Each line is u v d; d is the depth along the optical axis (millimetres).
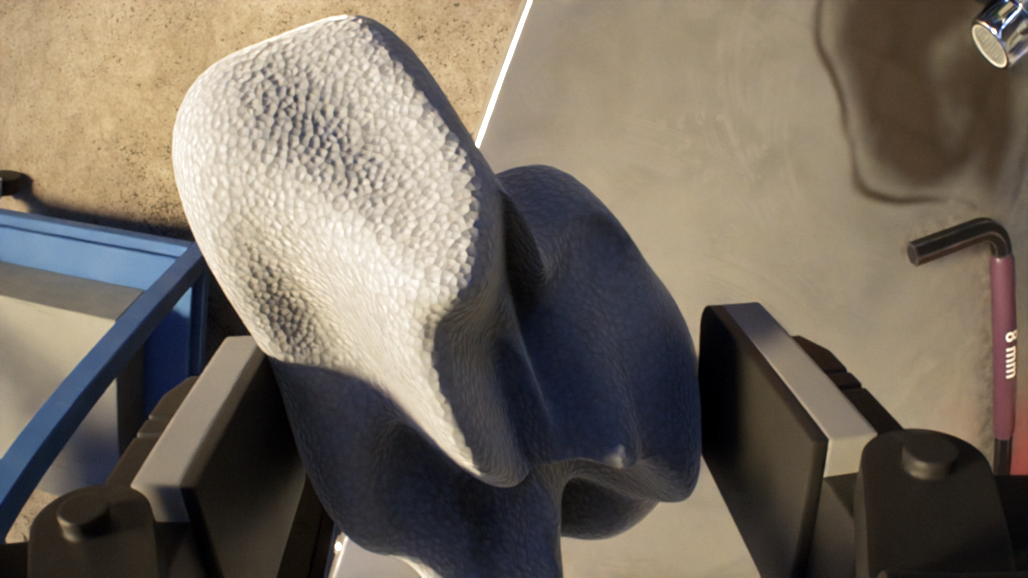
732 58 233
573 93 233
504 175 100
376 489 90
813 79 237
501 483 81
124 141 1040
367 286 71
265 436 86
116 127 1031
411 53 82
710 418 100
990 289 267
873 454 61
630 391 88
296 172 73
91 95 1009
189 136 76
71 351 810
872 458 61
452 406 69
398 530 92
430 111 77
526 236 82
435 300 65
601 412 83
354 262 71
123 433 871
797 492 70
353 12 1013
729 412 91
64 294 827
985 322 276
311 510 953
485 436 74
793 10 229
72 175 1047
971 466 58
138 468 72
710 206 250
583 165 241
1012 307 261
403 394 78
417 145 76
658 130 239
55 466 861
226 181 74
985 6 221
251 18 1000
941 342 277
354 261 71
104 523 55
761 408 79
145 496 59
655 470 88
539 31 226
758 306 96
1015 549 53
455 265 66
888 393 282
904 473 58
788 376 78
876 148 247
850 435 66
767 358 82
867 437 66
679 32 229
